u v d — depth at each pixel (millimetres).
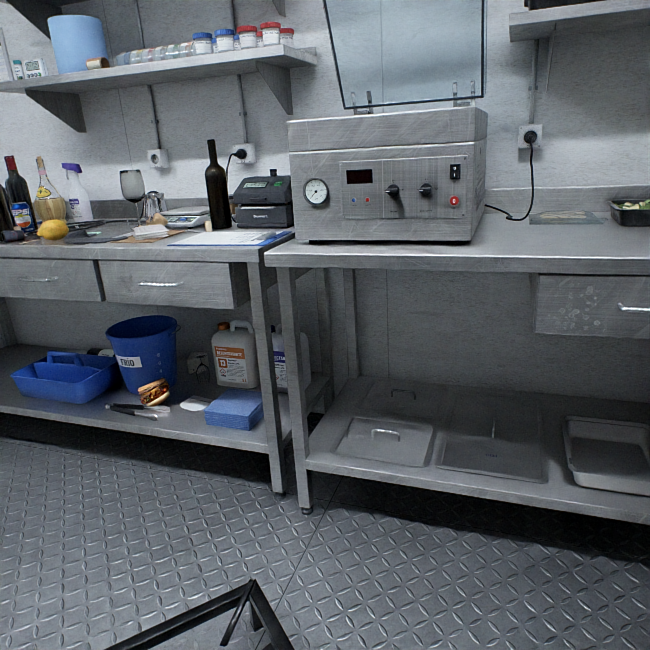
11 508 1851
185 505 1809
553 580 1415
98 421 1982
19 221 2032
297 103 1956
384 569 1487
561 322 1215
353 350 2132
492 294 1955
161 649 1291
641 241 1257
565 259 1161
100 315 2656
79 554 1617
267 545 1604
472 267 1235
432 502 1745
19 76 2055
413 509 1718
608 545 1521
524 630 1280
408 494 1792
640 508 1348
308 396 2056
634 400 1913
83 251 1683
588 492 1419
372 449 1676
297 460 1655
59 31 1894
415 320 2093
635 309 1115
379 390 2064
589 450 1600
